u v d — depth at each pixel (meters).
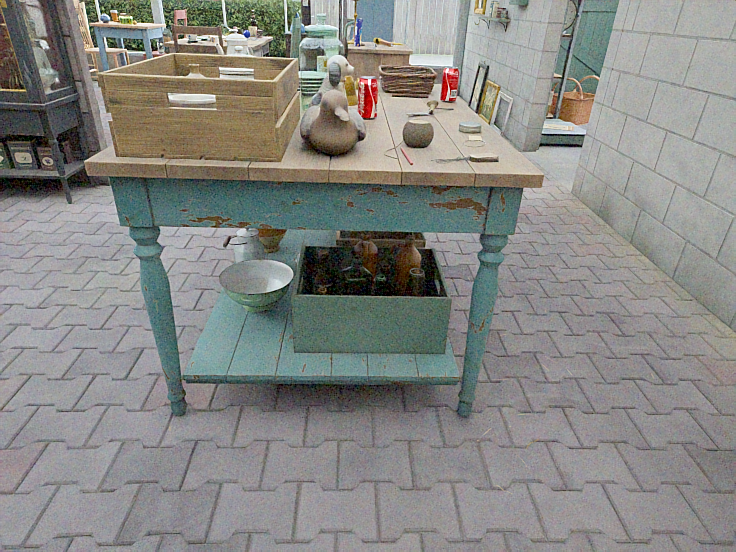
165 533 1.173
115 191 1.131
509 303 2.129
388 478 1.321
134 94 1.043
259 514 1.218
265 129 1.084
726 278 2.045
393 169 1.104
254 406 1.535
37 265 2.272
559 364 1.776
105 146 3.175
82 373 1.643
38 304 1.994
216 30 3.765
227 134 1.087
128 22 5.848
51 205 2.912
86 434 1.421
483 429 1.488
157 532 1.173
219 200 1.154
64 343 1.779
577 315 2.072
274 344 1.533
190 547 1.142
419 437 1.451
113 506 1.226
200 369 1.418
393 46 3.475
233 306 1.714
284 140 1.175
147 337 1.827
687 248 2.276
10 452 1.359
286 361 1.463
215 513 1.219
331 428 1.467
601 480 1.347
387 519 1.217
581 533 1.214
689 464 1.408
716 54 2.134
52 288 2.102
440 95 1.901
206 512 1.218
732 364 1.818
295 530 1.191
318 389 1.612
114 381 1.614
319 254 1.711
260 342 1.539
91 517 1.199
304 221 1.186
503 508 1.258
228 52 1.855
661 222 2.467
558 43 4.060
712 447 1.466
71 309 1.969
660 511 1.271
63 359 1.702
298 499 1.264
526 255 2.554
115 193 1.133
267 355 1.484
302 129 1.163
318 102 1.452
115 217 2.787
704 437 1.499
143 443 1.399
